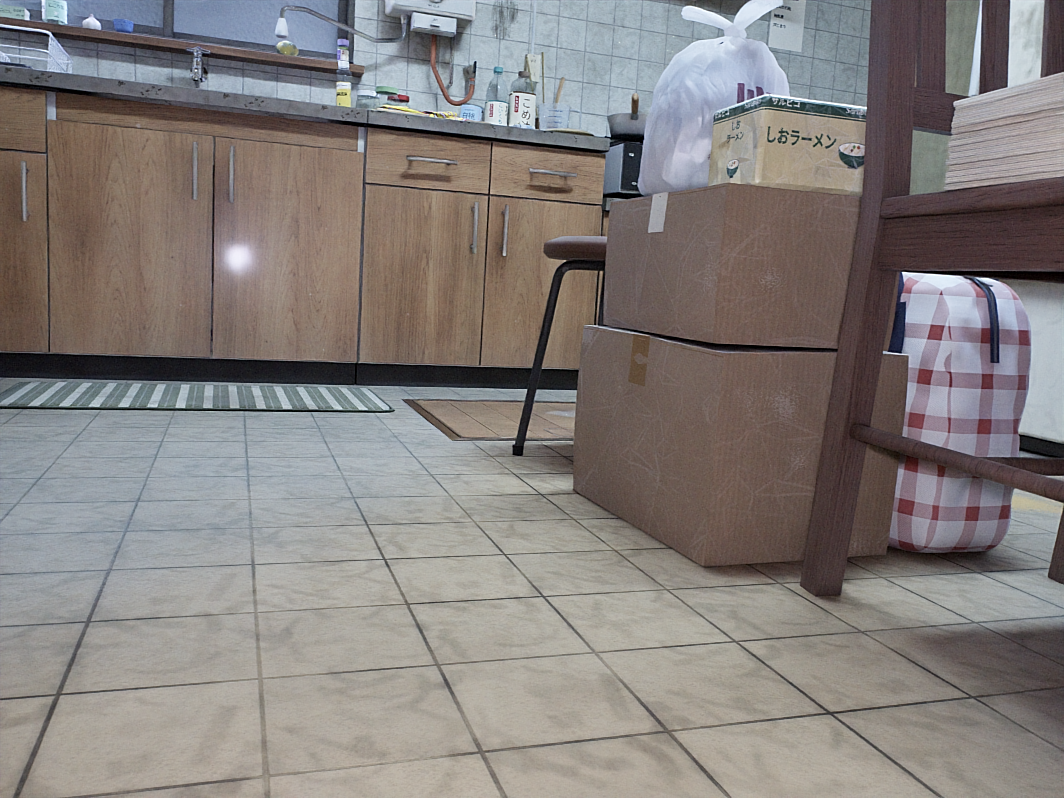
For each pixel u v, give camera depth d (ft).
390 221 8.619
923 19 3.212
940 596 3.531
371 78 10.034
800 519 3.835
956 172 2.751
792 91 11.699
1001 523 4.054
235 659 2.575
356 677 2.510
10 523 3.718
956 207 2.747
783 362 3.682
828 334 3.809
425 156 8.630
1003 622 3.281
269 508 4.196
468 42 10.307
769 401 3.681
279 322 8.440
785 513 3.799
